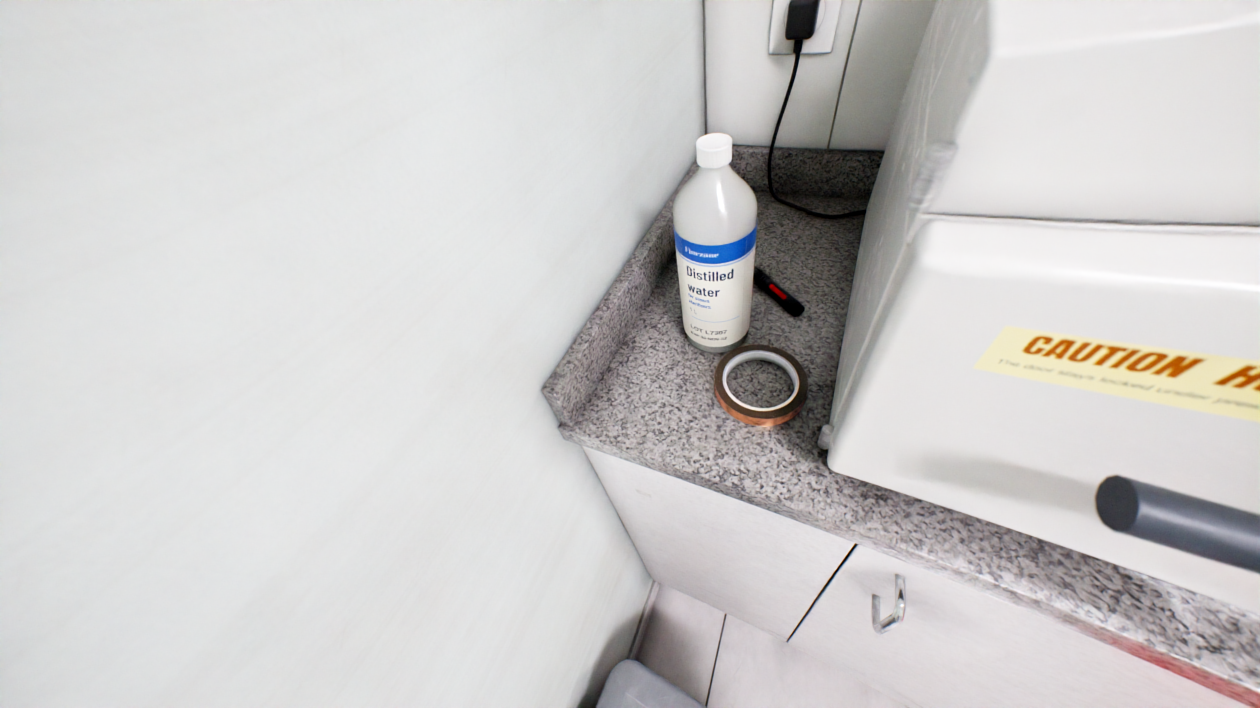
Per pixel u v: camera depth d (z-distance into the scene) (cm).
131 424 18.6
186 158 18.3
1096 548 31.3
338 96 22.1
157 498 19.9
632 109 48.8
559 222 40.3
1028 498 30.0
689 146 68.2
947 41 30.7
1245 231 19.7
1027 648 45.2
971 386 24.5
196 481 20.7
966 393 25.0
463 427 34.4
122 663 20.7
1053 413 24.0
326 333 23.6
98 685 20.4
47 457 17.4
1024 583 34.8
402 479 30.3
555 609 58.7
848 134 65.7
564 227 41.2
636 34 46.5
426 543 33.8
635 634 104.2
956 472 30.8
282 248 21.2
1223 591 29.8
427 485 32.4
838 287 57.7
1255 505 24.1
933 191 20.8
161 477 19.8
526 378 40.7
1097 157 19.0
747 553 60.6
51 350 16.8
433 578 35.5
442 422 32.3
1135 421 22.7
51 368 16.9
